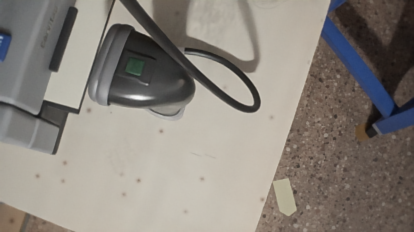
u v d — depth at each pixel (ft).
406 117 3.822
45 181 1.787
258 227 4.673
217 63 1.847
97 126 1.814
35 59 1.339
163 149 1.806
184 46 1.854
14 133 1.331
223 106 1.827
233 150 1.807
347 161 4.757
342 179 4.735
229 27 1.865
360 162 4.757
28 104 1.380
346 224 4.680
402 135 4.793
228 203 1.783
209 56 1.823
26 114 1.394
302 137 4.784
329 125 4.800
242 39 1.859
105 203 1.779
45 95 1.537
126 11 1.870
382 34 4.923
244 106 1.552
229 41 1.858
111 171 1.794
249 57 1.851
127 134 1.811
